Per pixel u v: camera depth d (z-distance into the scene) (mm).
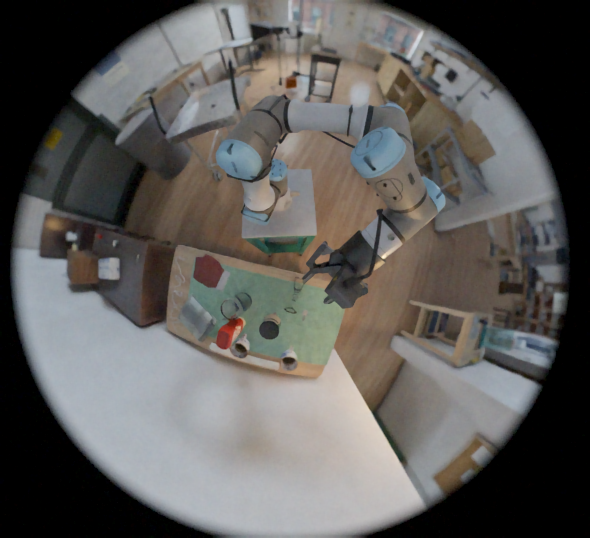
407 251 1293
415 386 893
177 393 256
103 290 432
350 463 133
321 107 125
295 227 560
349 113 116
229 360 532
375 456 137
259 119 133
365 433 228
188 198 1319
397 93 1086
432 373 600
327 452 177
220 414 253
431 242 1298
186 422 180
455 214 944
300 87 1354
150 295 495
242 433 212
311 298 532
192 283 534
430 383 741
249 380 445
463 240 1302
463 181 751
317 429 261
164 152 945
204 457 108
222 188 1320
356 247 200
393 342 1206
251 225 560
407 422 687
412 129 989
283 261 1289
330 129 152
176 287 534
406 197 115
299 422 286
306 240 669
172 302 531
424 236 1301
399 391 1060
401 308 1269
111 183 971
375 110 99
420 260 1289
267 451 172
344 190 1317
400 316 1265
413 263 1288
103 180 811
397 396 1042
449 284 1276
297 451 181
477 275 1278
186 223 1307
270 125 144
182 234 1302
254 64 1508
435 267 1286
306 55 1554
